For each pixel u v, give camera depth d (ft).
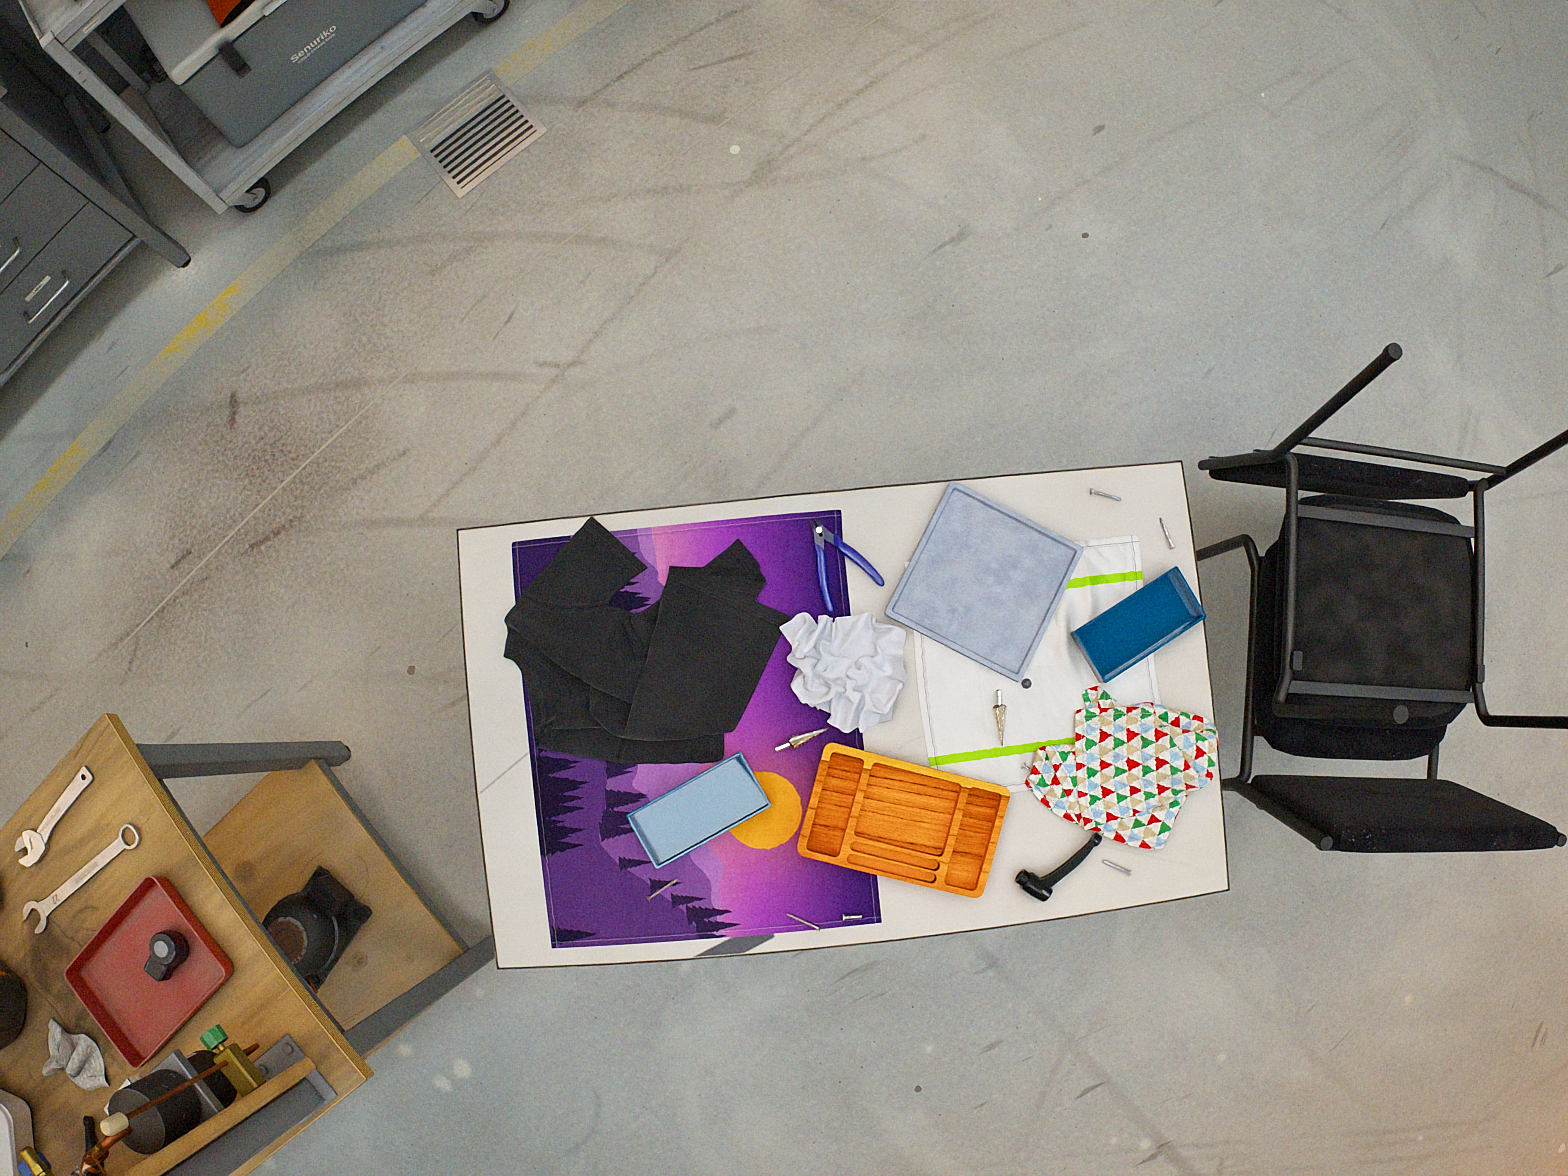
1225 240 7.746
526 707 4.823
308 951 5.784
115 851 4.135
